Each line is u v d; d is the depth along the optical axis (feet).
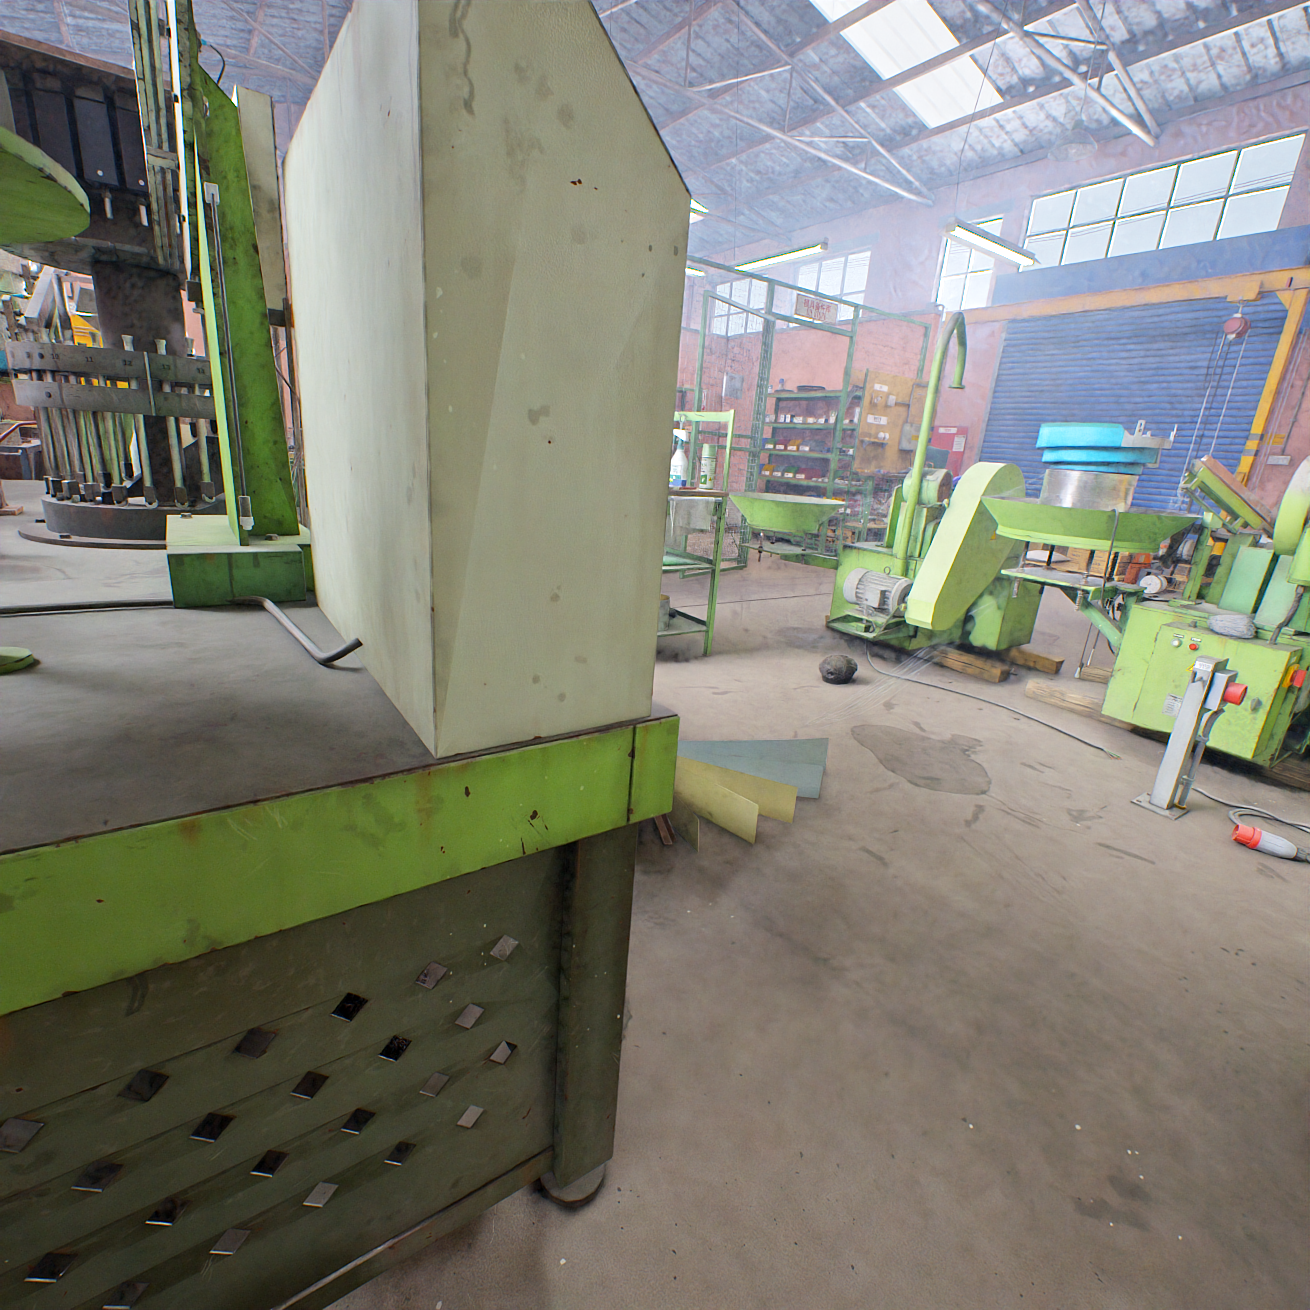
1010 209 29.491
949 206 31.718
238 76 32.794
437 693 1.802
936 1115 3.404
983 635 11.577
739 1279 2.665
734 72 27.978
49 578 3.423
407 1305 2.508
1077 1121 3.430
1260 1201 3.110
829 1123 3.321
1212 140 23.731
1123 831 6.332
